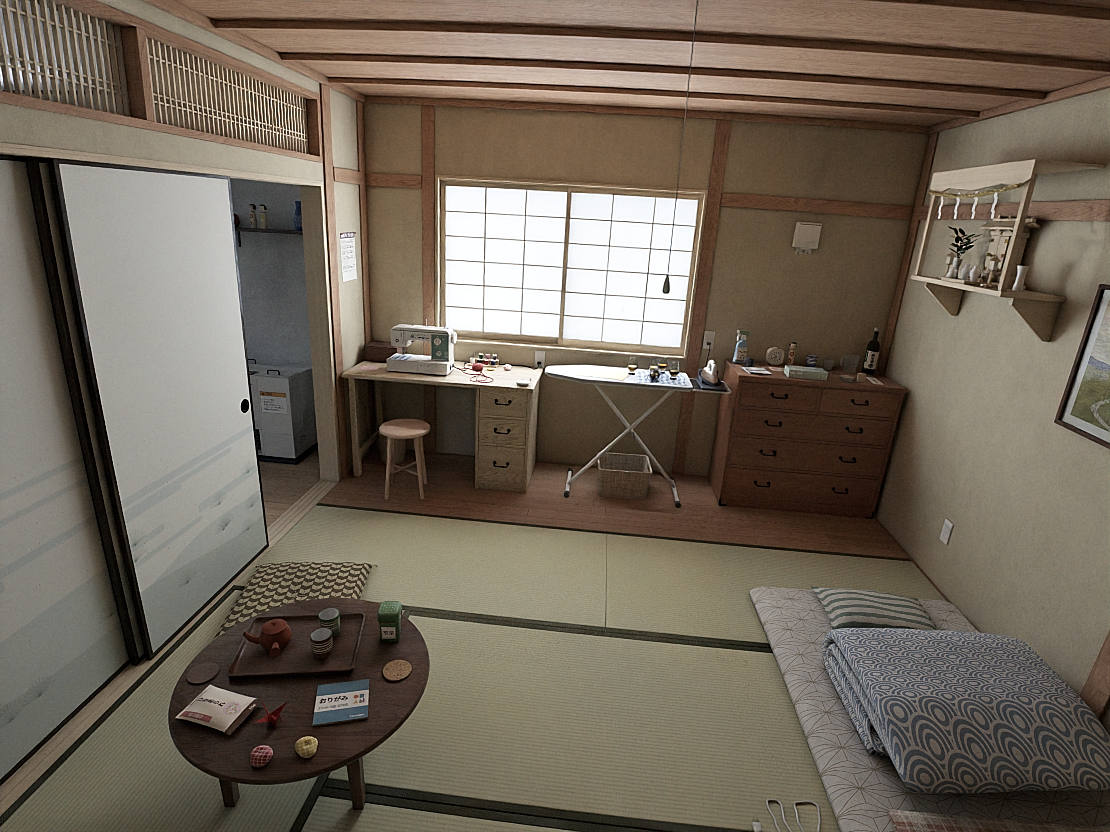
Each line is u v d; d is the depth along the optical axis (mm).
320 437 3692
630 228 3770
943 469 3047
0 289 1586
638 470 4022
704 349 3928
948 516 2967
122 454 2003
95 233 1813
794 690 2210
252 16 2129
